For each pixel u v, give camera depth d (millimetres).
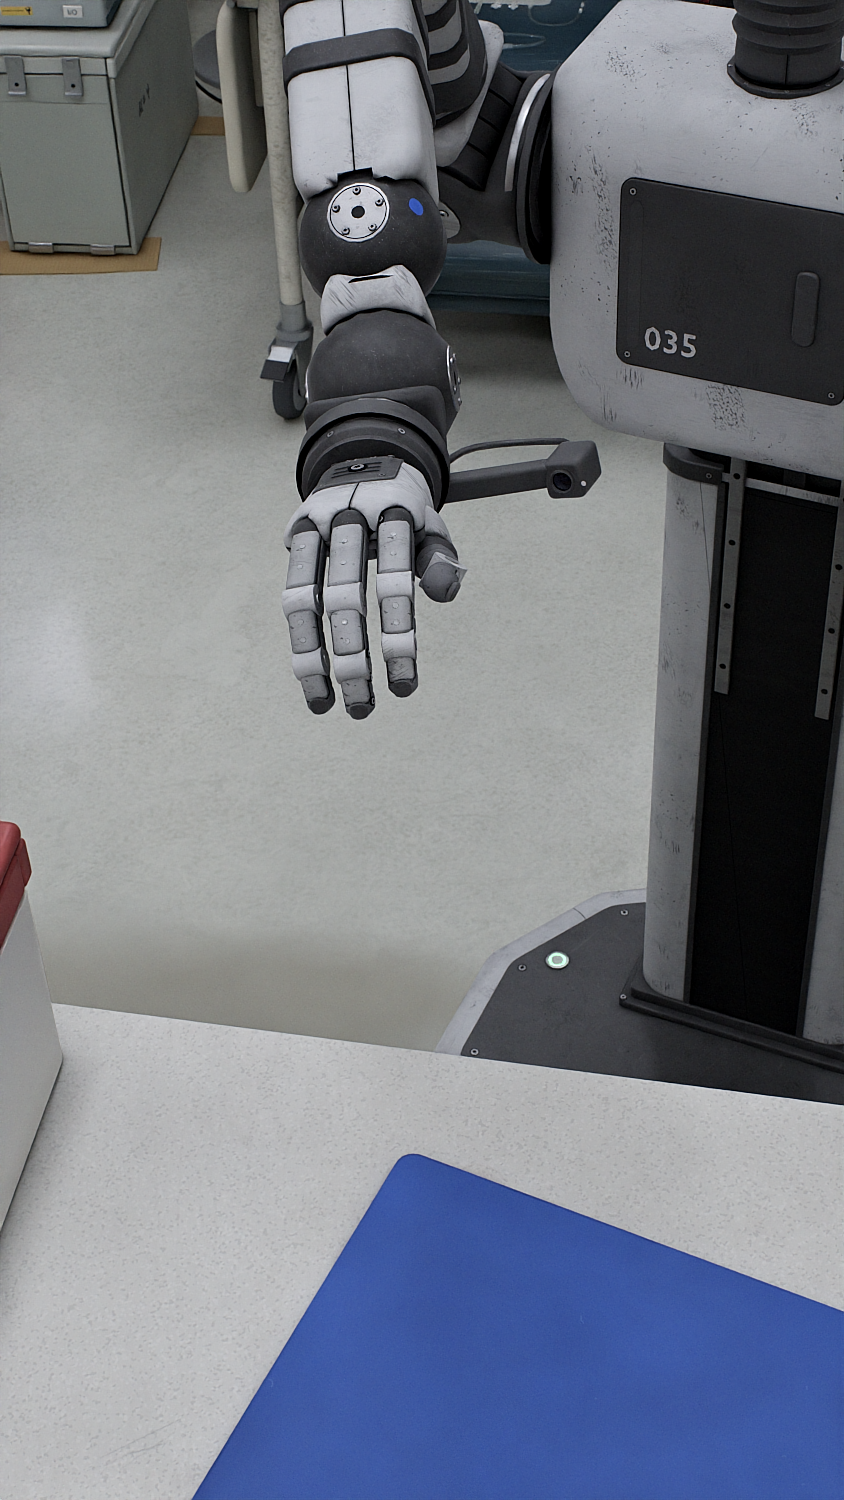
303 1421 1146
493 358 3329
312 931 2448
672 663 1754
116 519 3051
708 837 1855
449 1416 1146
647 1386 1155
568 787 2610
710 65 1287
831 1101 1933
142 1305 1207
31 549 3006
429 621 2856
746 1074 1959
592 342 1364
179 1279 1219
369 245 984
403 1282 1208
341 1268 1217
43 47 3366
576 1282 1204
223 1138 1291
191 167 3831
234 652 2823
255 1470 1126
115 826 2587
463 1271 1212
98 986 2396
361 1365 1170
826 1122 1284
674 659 1750
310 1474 1124
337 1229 1240
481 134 1338
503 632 2833
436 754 2662
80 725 2726
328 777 2638
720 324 1314
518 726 2695
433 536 864
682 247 1292
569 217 1323
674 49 1305
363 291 988
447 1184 1257
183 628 2863
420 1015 2349
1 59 3386
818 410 1324
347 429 919
